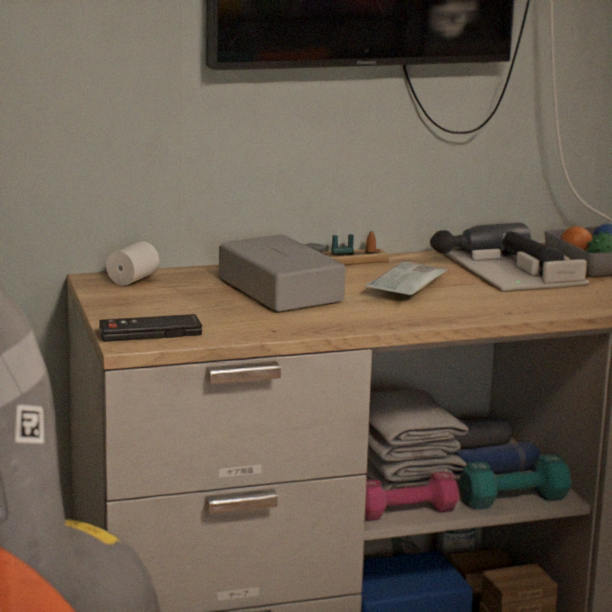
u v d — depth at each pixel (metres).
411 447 2.258
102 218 2.339
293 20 2.269
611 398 2.159
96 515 2.099
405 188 2.466
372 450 2.325
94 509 2.121
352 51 2.309
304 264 2.152
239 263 2.221
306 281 2.126
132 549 0.939
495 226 2.432
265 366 1.967
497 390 2.581
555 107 2.403
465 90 2.444
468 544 2.576
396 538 2.505
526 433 2.465
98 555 0.892
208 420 1.991
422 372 2.564
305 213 2.430
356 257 2.407
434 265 2.402
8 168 2.276
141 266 2.265
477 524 2.194
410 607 2.252
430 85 2.425
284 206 2.417
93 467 2.106
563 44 2.468
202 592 2.064
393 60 2.332
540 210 2.546
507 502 2.249
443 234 2.407
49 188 2.303
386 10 2.304
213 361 1.975
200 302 2.178
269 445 2.027
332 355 2.013
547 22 2.449
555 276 2.254
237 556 2.063
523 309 2.141
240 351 1.971
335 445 2.054
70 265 2.347
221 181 2.375
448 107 2.445
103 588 0.861
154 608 0.909
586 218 2.575
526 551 2.490
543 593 2.301
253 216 2.407
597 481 2.214
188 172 2.356
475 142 2.476
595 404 2.205
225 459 2.015
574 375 2.271
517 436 2.503
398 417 2.270
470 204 2.507
